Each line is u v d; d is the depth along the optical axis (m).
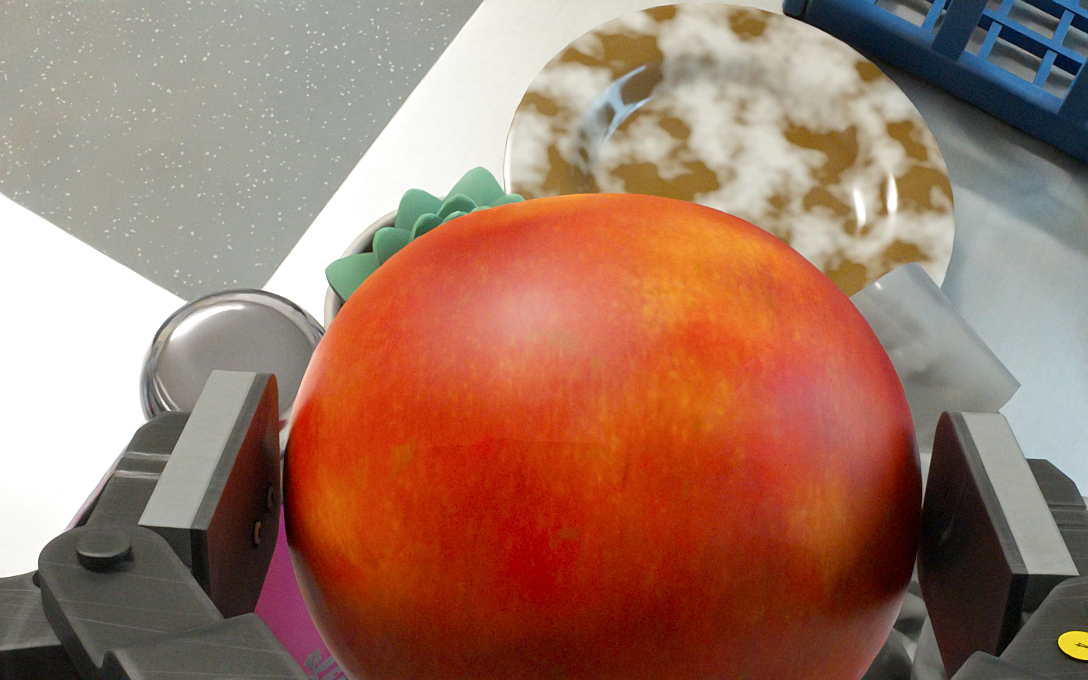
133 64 1.679
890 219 0.572
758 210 0.578
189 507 0.154
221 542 0.157
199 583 0.153
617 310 0.166
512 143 0.568
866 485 0.170
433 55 1.718
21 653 0.138
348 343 0.178
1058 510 0.168
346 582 0.171
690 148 0.587
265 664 0.122
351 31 1.723
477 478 0.162
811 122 0.597
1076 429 0.554
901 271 0.517
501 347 0.166
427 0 1.751
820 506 0.165
